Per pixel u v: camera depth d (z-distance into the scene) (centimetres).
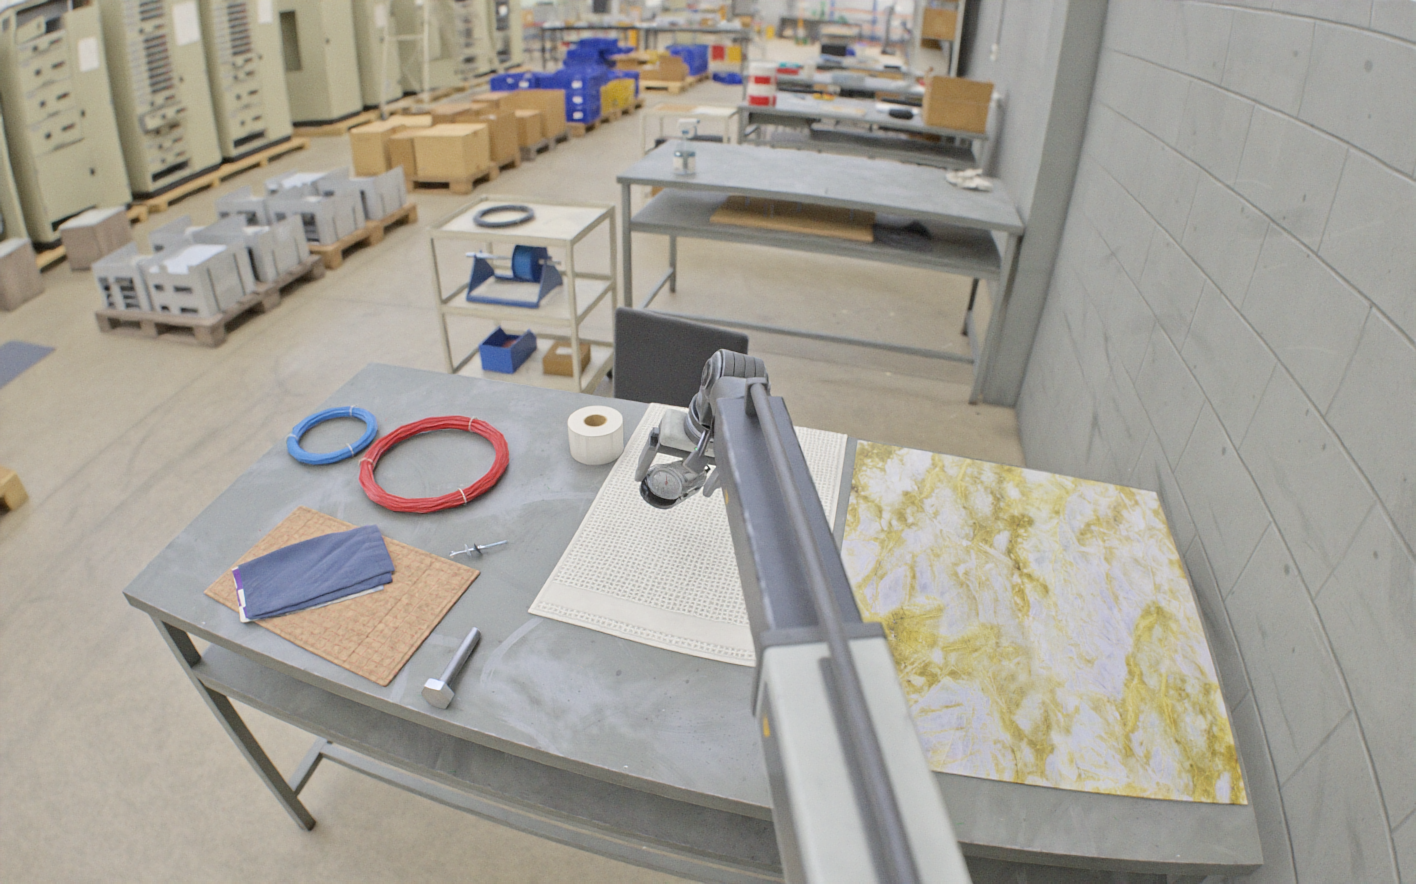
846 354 352.3
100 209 472.7
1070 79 233.8
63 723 161.4
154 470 261.6
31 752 150.5
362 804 159.0
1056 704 91.4
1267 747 88.2
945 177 322.7
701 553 115.2
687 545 116.6
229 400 306.5
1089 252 228.9
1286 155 102.7
